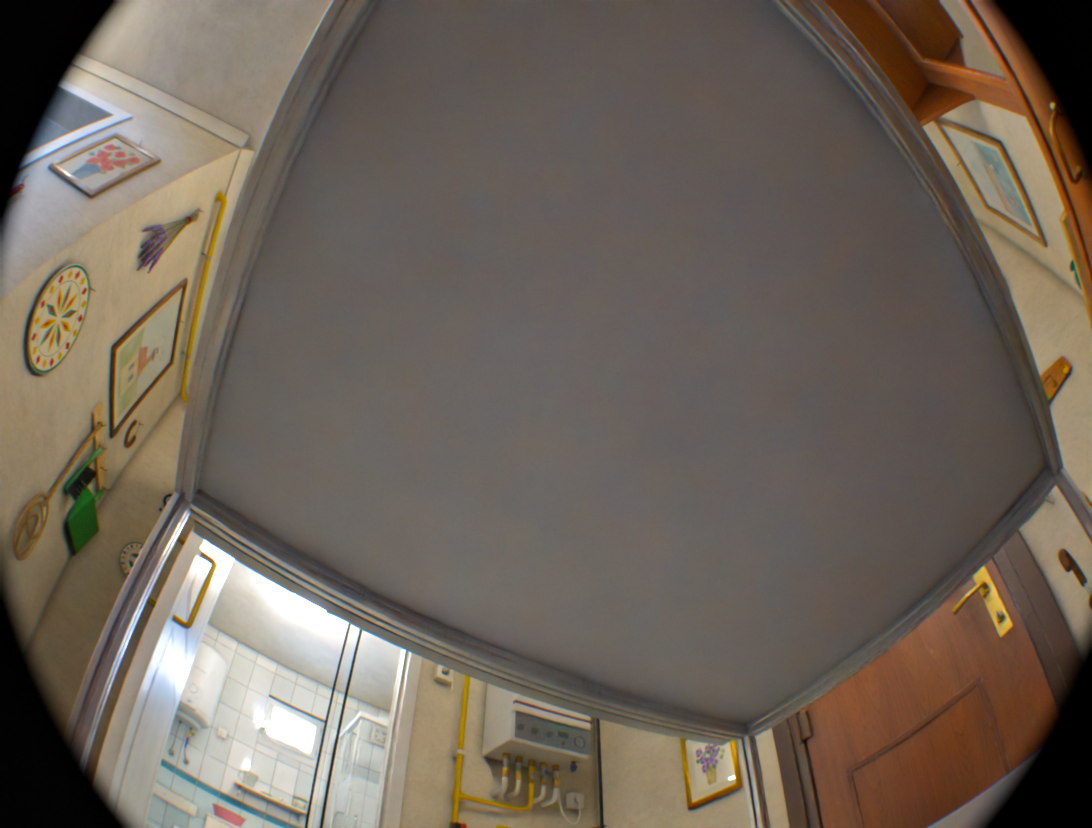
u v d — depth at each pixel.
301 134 0.395
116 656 0.400
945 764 0.930
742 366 0.538
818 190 0.434
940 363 0.530
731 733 0.981
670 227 0.462
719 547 0.684
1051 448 0.580
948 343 0.514
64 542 1.285
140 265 1.346
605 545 0.677
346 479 0.621
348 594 0.706
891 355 0.526
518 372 0.543
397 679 2.235
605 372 0.543
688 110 0.403
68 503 1.279
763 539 0.679
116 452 1.668
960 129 1.108
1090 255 0.428
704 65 0.380
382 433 0.584
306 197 0.439
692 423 0.576
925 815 0.879
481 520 0.653
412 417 0.572
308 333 0.516
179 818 2.251
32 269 0.729
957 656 1.098
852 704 1.366
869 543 0.698
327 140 0.411
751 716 1.003
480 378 0.546
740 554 0.694
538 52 0.378
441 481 0.620
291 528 0.673
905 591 0.780
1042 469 0.638
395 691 2.181
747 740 0.990
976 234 0.408
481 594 0.734
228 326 0.481
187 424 0.541
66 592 1.262
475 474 0.614
